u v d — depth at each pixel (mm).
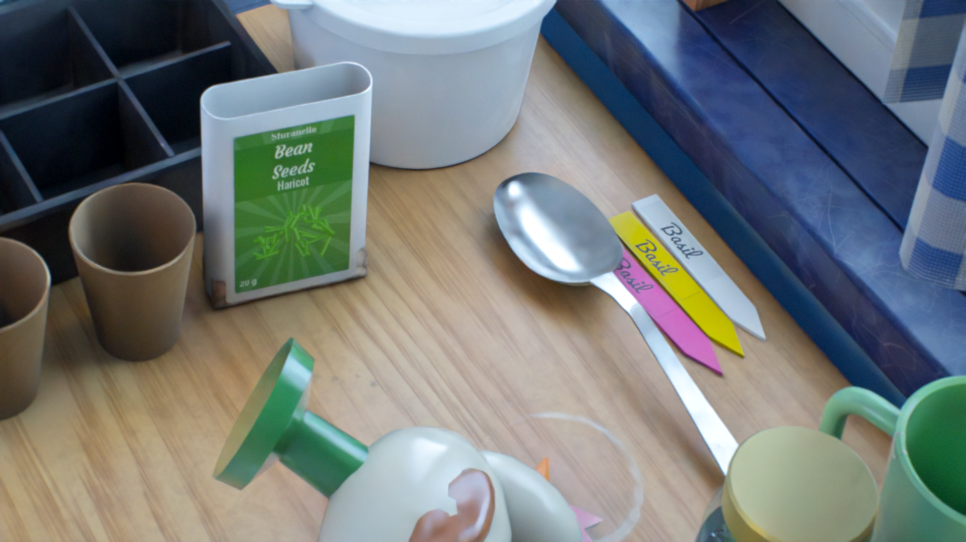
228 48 1053
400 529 811
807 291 1091
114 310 934
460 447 848
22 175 969
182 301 955
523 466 874
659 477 936
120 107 1033
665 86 1076
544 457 939
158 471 915
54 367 955
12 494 899
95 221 954
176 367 961
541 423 954
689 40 1096
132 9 1093
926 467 883
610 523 914
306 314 992
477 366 976
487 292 1013
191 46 1110
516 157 1087
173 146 1069
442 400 959
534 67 1144
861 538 752
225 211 950
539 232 1045
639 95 1102
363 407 952
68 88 1094
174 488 909
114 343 954
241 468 816
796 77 1080
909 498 818
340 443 836
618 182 1080
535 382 972
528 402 963
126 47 1103
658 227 1053
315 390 957
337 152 952
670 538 911
